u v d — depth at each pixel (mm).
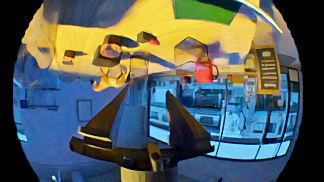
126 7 112
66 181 756
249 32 106
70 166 1225
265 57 546
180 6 103
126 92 101
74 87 1790
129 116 3283
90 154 60
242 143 1478
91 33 168
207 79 331
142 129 3784
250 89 1367
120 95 94
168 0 100
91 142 59
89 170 1712
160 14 138
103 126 58
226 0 57
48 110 1031
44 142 751
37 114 740
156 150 68
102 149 66
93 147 63
